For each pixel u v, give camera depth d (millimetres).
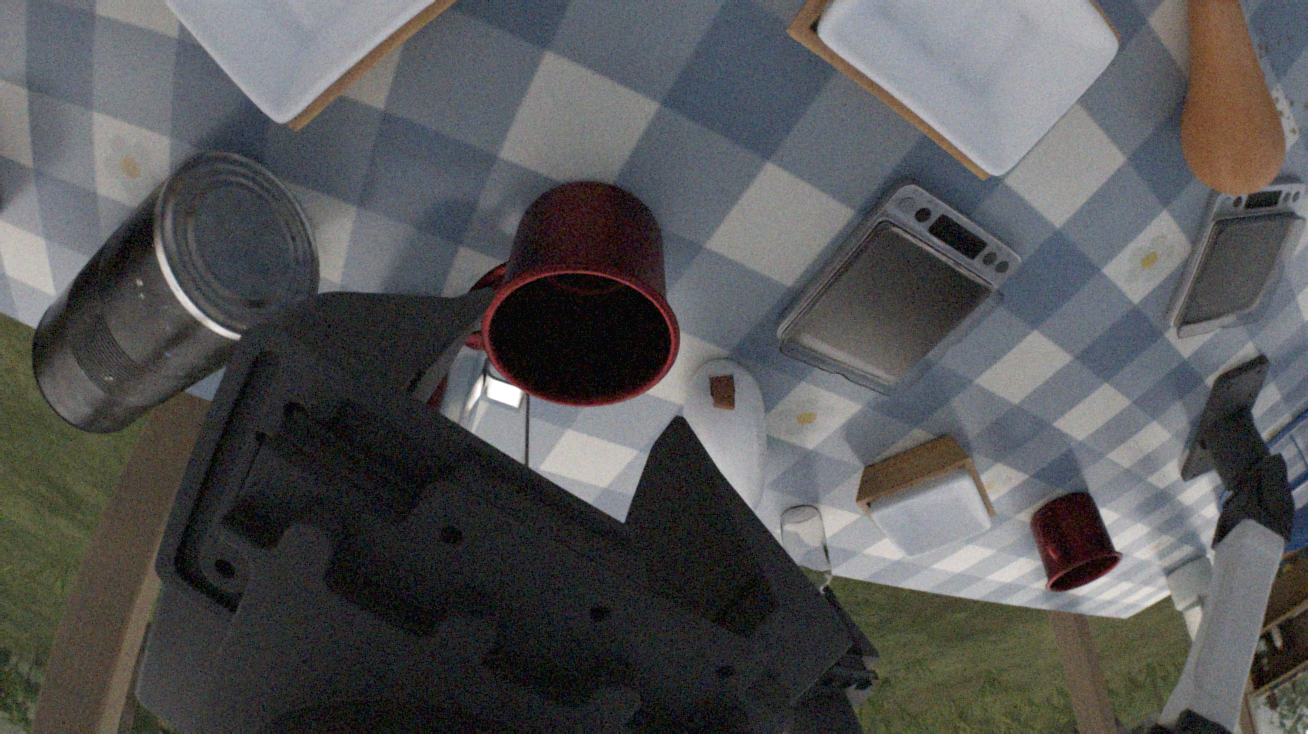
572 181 304
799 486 516
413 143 285
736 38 250
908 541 515
